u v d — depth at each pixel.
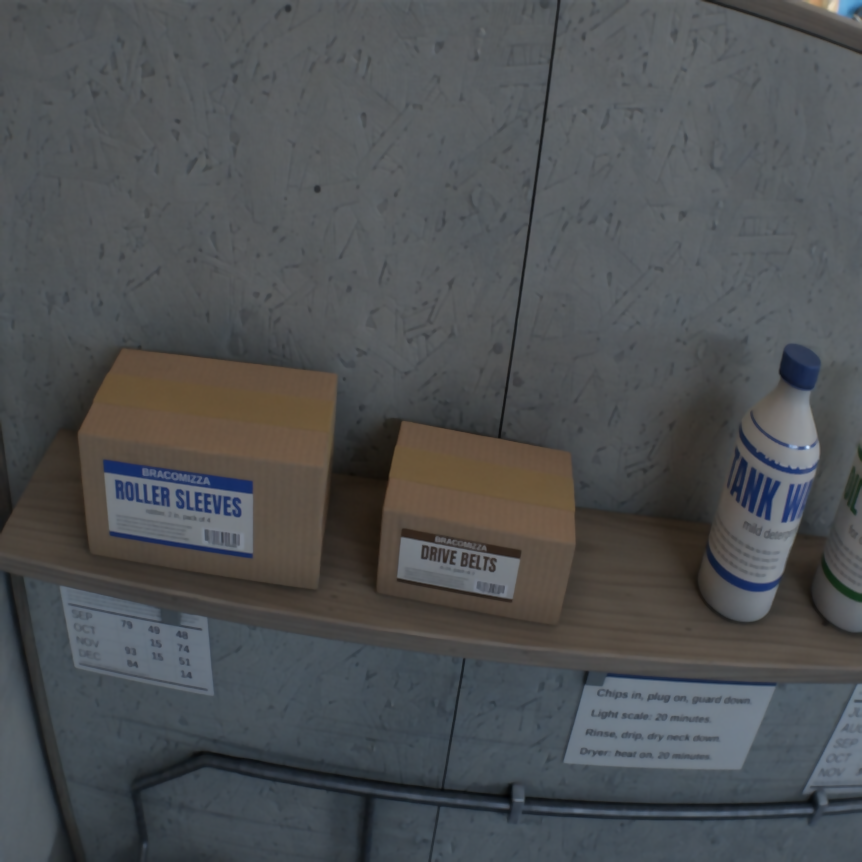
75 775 1.112
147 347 0.828
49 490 0.787
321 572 0.760
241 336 0.819
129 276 0.797
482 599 0.738
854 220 0.741
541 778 1.056
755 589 0.745
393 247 0.778
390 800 1.083
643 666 0.726
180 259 0.789
